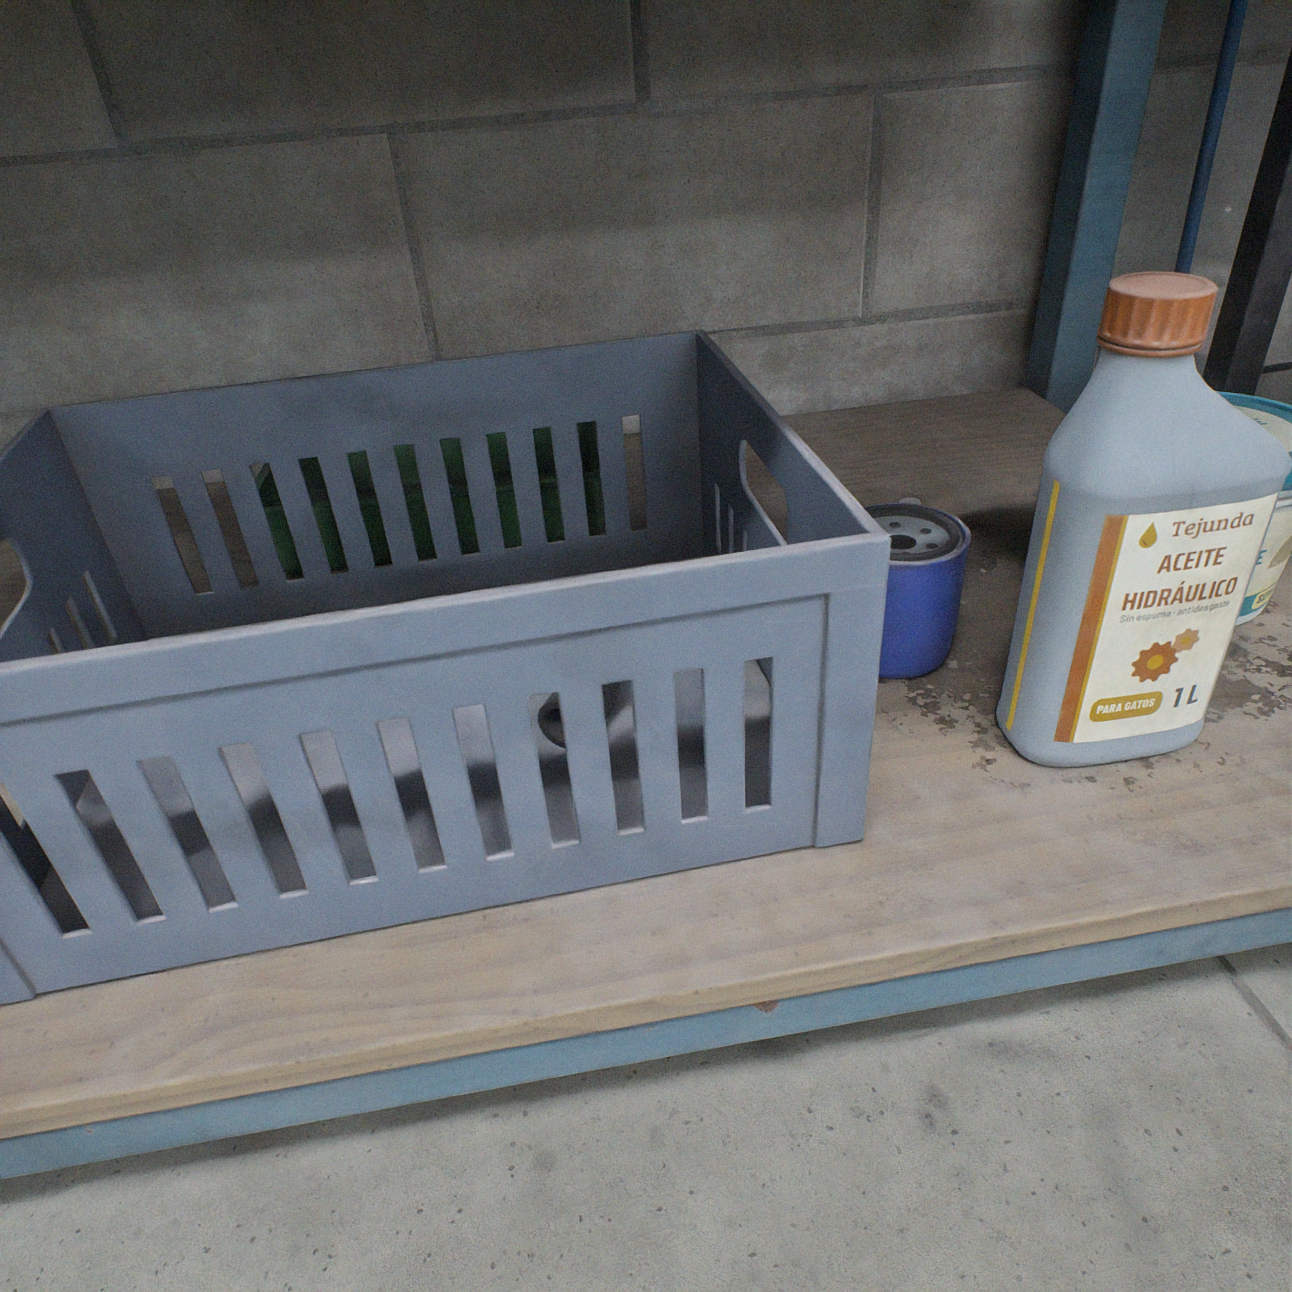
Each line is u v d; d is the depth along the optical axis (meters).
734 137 0.835
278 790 0.386
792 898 0.446
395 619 0.351
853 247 0.903
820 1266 0.525
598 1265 0.532
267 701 0.362
